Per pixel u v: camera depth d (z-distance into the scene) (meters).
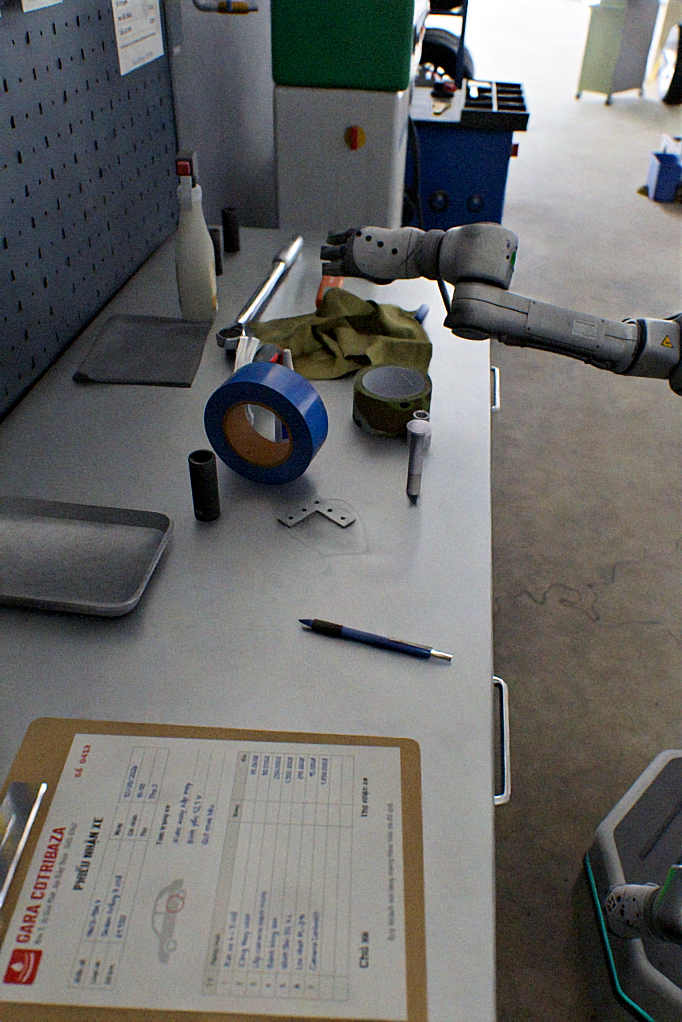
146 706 0.680
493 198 2.733
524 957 1.386
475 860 0.579
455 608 0.782
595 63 6.867
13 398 1.029
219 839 0.582
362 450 0.994
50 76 1.033
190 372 1.132
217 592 0.791
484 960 0.525
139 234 1.393
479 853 0.584
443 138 2.639
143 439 1.002
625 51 6.778
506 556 2.221
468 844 0.589
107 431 1.015
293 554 0.838
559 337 1.054
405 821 0.599
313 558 0.834
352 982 0.508
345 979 0.509
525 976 1.361
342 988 0.505
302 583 0.804
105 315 1.282
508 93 2.847
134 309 1.302
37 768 0.626
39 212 1.044
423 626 0.762
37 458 0.964
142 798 0.607
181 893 0.550
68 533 0.845
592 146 5.830
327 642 0.743
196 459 0.851
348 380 1.133
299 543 0.852
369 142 1.908
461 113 2.559
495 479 2.507
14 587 0.779
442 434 1.028
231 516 0.886
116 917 0.536
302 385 0.879
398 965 0.517
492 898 0.558
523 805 1.619
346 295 1.222
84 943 0.522
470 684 0.708
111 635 0.743
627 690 1.858
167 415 1.048
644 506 2.416
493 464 2.572
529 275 3.834
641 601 2.093
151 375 1.120
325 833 0.588
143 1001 0.496
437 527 0.879
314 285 1.396
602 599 2.095
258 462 0.920
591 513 2.383
